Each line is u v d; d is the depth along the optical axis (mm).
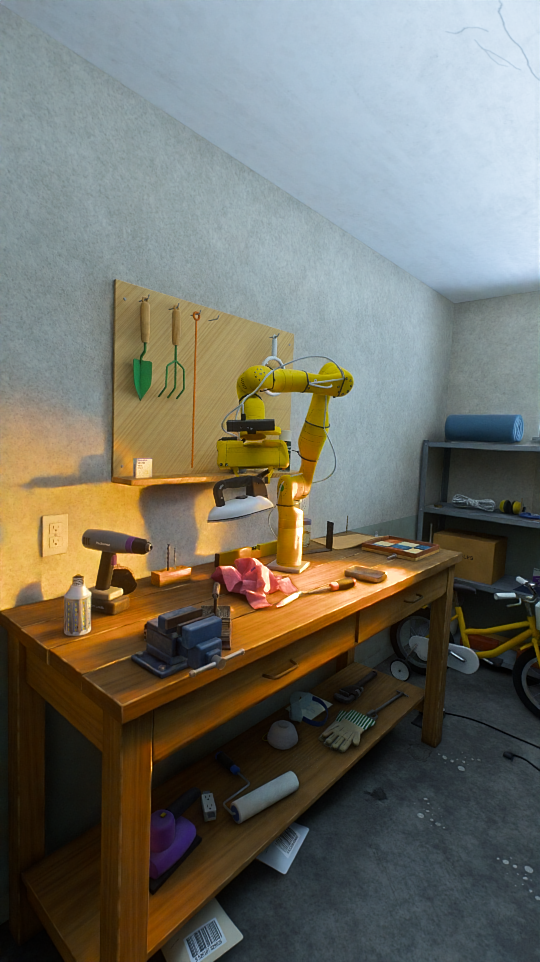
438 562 1902
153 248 1467
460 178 1748
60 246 1256
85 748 1445
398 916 1368
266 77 1296
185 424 1606
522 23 1097
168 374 1536
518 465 3066
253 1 1071
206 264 1628
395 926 1340
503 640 3010
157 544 1579
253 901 1394
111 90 1322
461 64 1223
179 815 1280
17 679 1179
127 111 1363
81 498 1363
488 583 2881
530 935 1331
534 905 1419
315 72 1271
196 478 1535
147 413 1489
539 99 1334
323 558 1886
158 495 1564
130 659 987
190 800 1322
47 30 1174
